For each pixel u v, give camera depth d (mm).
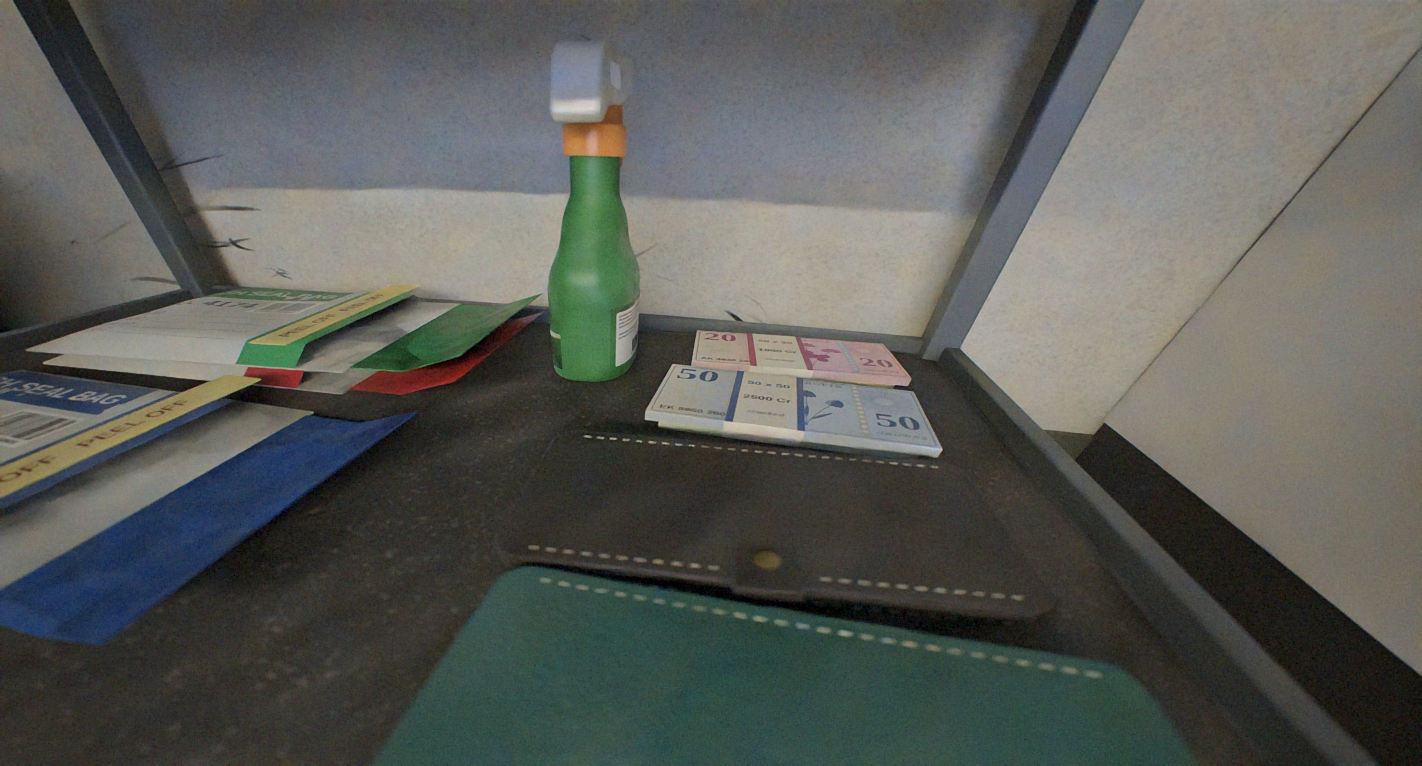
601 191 264
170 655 142
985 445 266
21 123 428
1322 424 267
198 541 176
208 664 140
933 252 369
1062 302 375
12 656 139
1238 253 329
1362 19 244
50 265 542
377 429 242
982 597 153
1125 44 270
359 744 123
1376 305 251
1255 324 313
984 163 324
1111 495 409
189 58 367
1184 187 310
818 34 294
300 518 199
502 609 145
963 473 216
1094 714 118
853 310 412
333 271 479
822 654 133
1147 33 265
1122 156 306
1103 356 397
